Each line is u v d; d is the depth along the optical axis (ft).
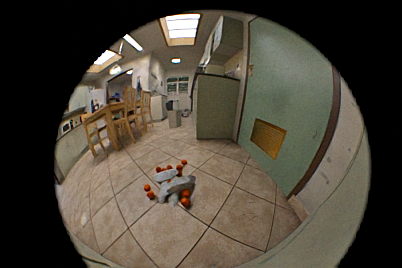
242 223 1.368
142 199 1.515
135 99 3.017
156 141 3.811
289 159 1.673
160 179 1.781
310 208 1.081
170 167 2.198
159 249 0.885
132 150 3.090
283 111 1.535
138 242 0.856
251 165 2.762
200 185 2.001
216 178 2.210
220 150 3.373
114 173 1.917
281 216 1.413
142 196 1.569
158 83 7.341
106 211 0.997
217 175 2.297
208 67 2.388
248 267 0.411
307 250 0.178
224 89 2.917
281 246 0.520
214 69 2.472
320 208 0.647
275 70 1.141
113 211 1.082
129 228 0.978
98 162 2.208
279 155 1.962
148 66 3.712
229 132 4.268
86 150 2.924
